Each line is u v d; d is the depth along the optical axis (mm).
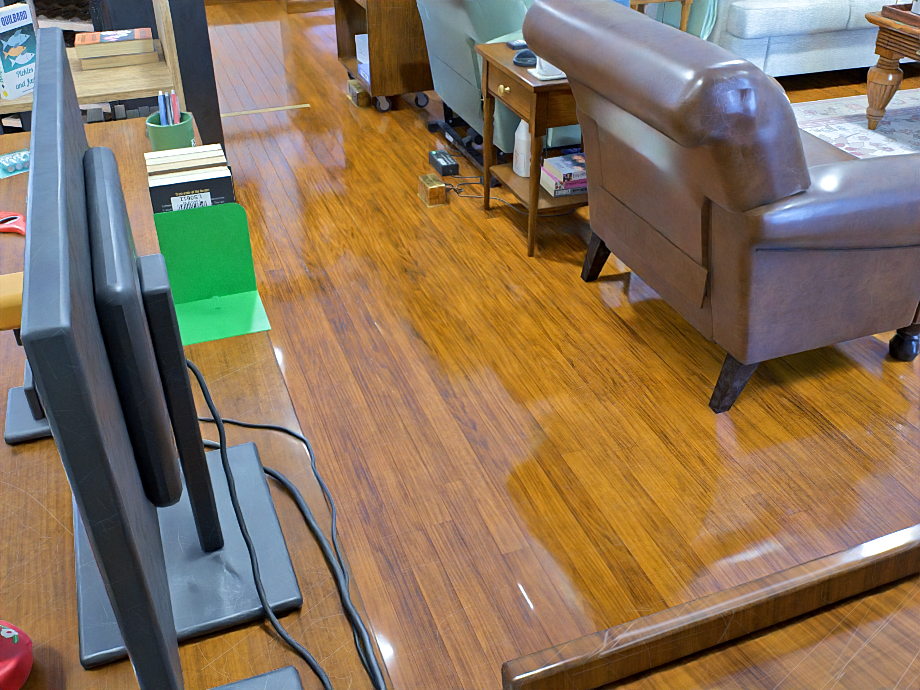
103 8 2680
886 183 1977
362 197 3348
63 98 638
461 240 3047
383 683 700
